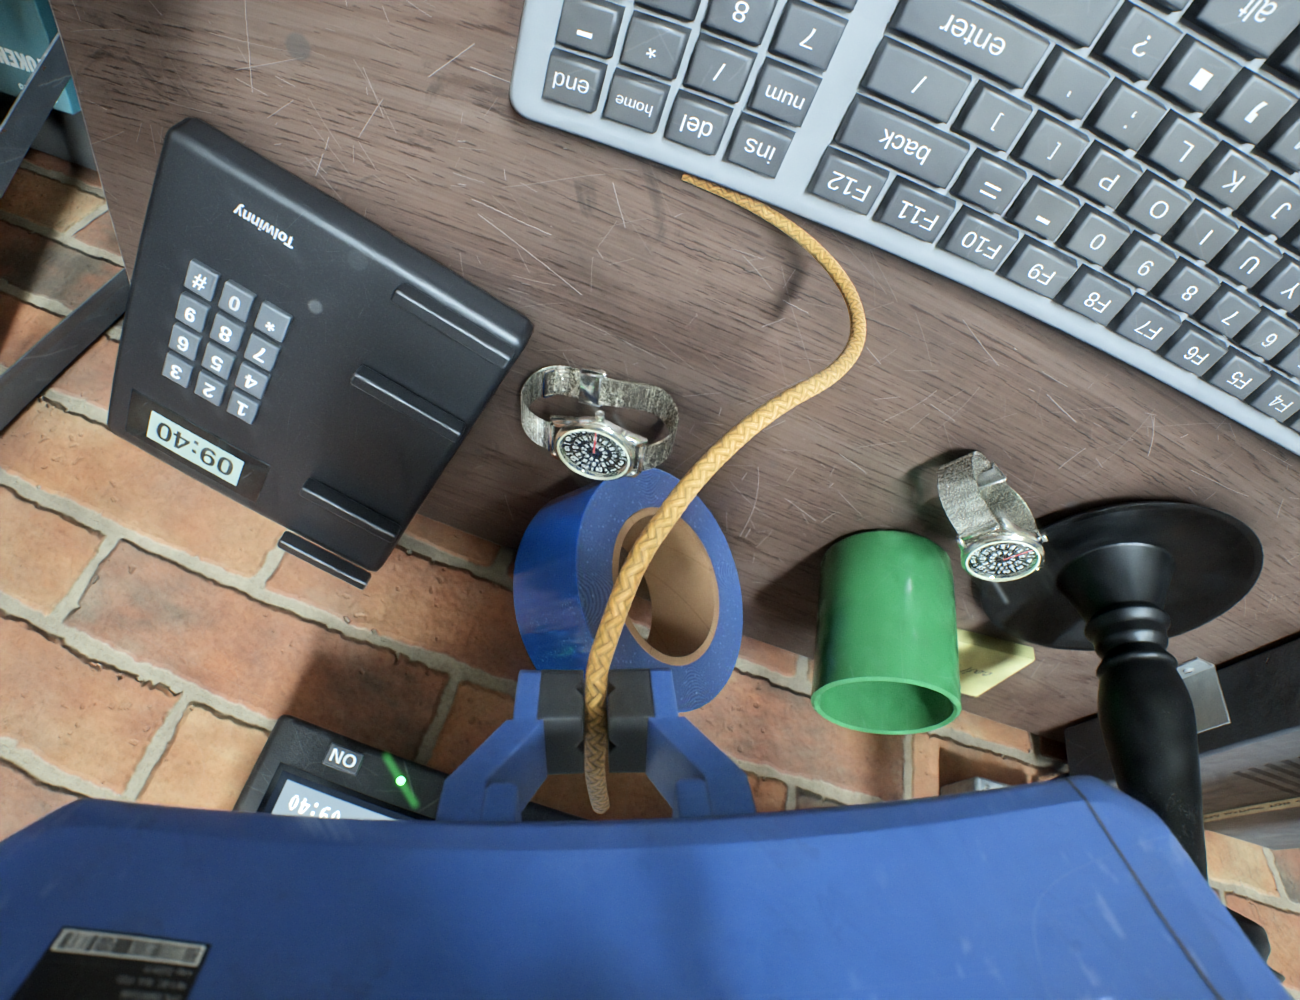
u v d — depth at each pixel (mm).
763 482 364
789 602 455
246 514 439
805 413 318
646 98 197
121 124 266
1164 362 225
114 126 267
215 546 419
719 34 183
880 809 102
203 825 93
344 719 387
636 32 182
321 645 408
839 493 356
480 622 453
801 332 282
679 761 124
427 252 293
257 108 250
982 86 172
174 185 258
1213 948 75
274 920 80
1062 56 159
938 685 306
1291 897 535
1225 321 200
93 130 271
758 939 82
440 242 287
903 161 194
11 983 68
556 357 327
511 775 122
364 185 271
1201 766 395
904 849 94
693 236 259
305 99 243
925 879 89
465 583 466
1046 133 175
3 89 418
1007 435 297
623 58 189
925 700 357
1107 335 224
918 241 218
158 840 89
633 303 291
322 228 270
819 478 351
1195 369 217
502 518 454
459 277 296
